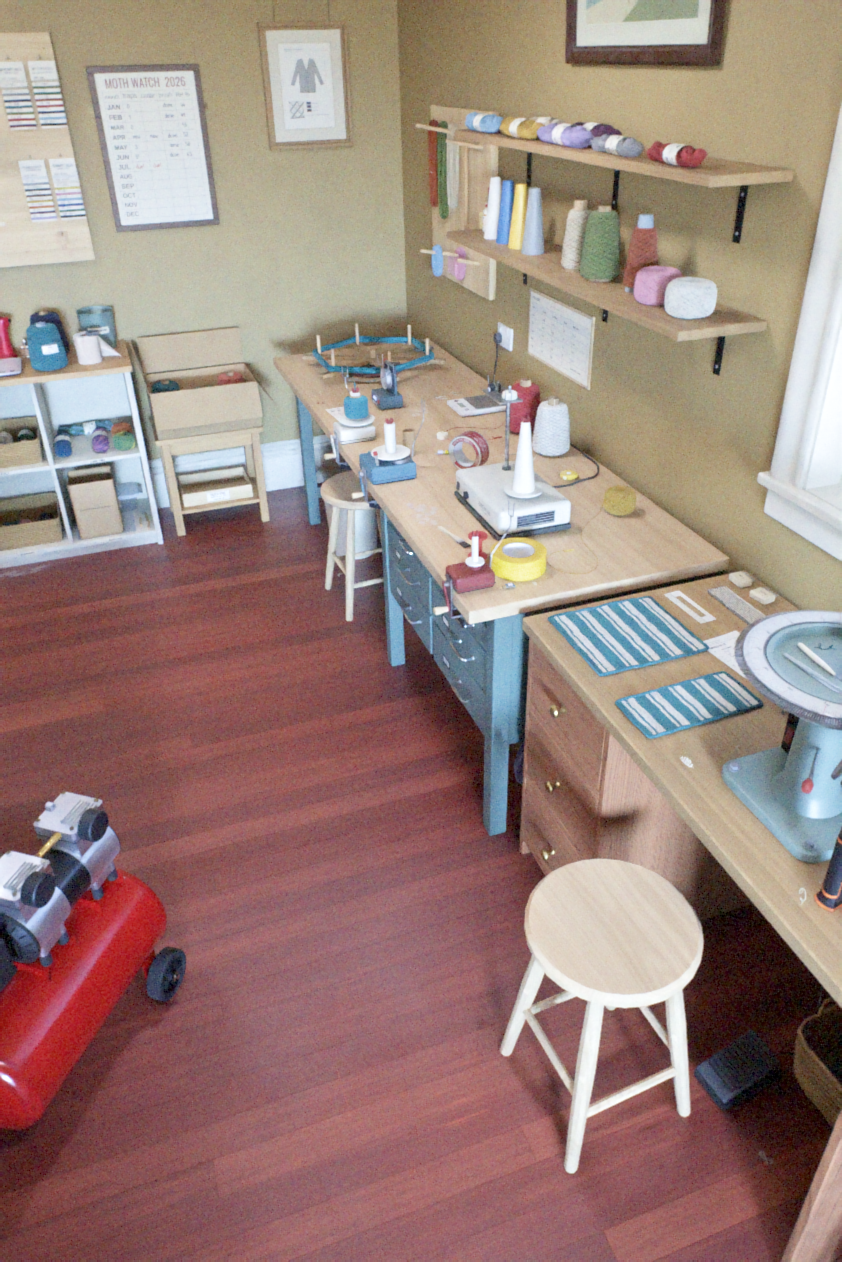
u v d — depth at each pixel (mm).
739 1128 1835
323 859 2465
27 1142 1838
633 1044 1993
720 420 2248
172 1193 1751
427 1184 1756
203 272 3948
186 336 4005
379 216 4080
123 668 3250
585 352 2795
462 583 2129
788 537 2097
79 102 3496
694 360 2299
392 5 3689
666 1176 1760
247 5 3524
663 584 2293
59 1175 1783
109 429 4040
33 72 3360
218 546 4037
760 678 1364
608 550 2316
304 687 3132
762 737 1699
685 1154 1794
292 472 4531
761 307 2030
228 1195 1746
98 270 3806
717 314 2071
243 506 4386
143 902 2041
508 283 3227
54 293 3793
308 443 3998
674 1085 1822
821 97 1757
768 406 2073
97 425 4020
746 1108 1869
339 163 3915
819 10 1721
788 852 1458
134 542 4048
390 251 4173
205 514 4319
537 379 3160
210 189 3780
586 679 1865
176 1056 1990
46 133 3483
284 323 4173
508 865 2435
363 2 3649
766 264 1988
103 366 3627
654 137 2273
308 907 2328
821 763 1452
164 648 3354
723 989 2104
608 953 1602
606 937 1631
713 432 2284
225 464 4400
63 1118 1879
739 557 2284
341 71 3732
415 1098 1900
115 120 3554
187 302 3986
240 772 2769
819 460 1983
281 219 3948
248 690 3123
